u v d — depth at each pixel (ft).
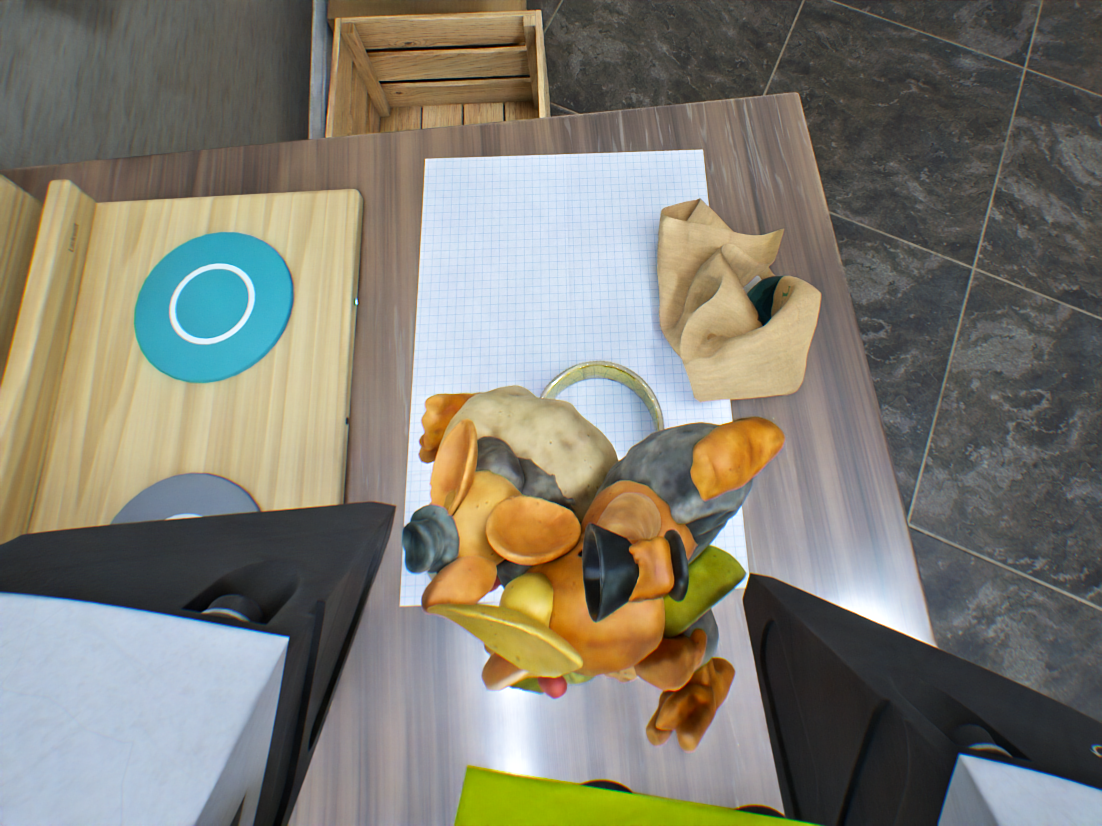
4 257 1.452
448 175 1.685
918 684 0.313
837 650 0.332
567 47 4.838
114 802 0.172
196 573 0.268
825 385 1.521
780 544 1.406
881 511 1.431
